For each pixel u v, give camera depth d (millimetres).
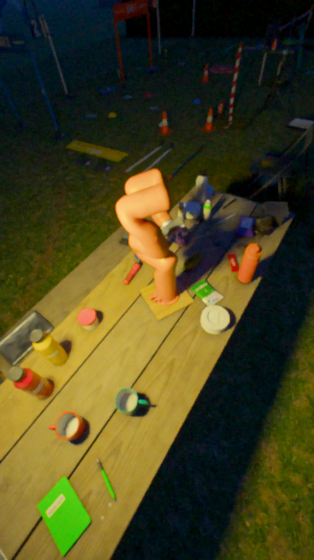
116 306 1217
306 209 2621
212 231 1489
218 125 4173
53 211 3001
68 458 845
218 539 1195
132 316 1174
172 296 1159
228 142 3755
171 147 3732
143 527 1243
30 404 965
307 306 1930
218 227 1506
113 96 5682
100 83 6472
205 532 1213
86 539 719
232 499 1277
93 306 1228
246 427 1469
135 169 3484
